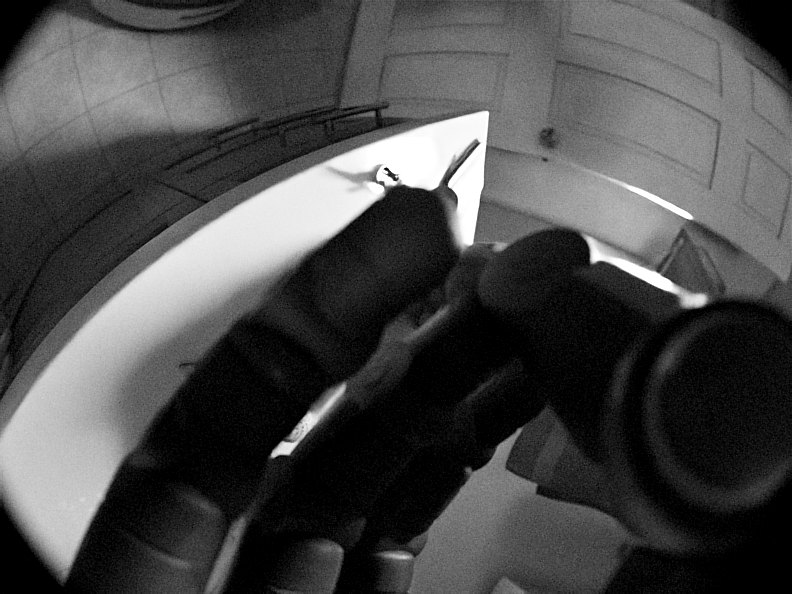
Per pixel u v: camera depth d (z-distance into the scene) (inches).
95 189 14.68
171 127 19.76
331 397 10.51
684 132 13.96
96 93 9.75
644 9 9.00
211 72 19.96
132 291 2.95
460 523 13.93
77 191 12.72
